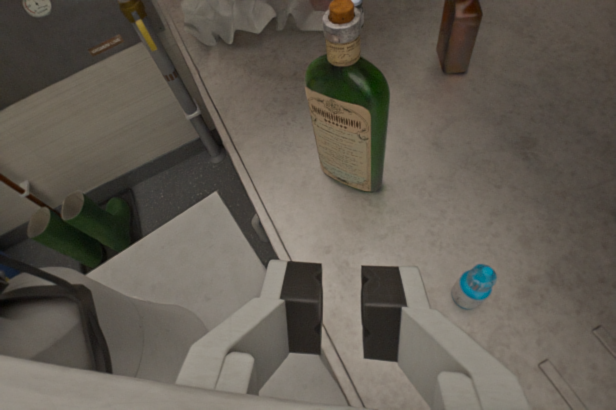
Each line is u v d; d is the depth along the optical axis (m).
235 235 0.504
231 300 0.455
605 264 0.307
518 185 0.365
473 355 0.067
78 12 1.036
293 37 0.577
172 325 0.381
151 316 0.351
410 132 0.430
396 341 0.086
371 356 0.089
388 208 0.384
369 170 0.359
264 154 0.460
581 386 0.265
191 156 1.652
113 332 0.274
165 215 1.517
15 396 0.058
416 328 0.077
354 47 0.258
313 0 0.621
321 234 0.384
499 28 0.491
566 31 0.462
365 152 0.336
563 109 0.401
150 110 1.391
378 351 0.088
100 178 1.537
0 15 0.958
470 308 0.307
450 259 0.341
